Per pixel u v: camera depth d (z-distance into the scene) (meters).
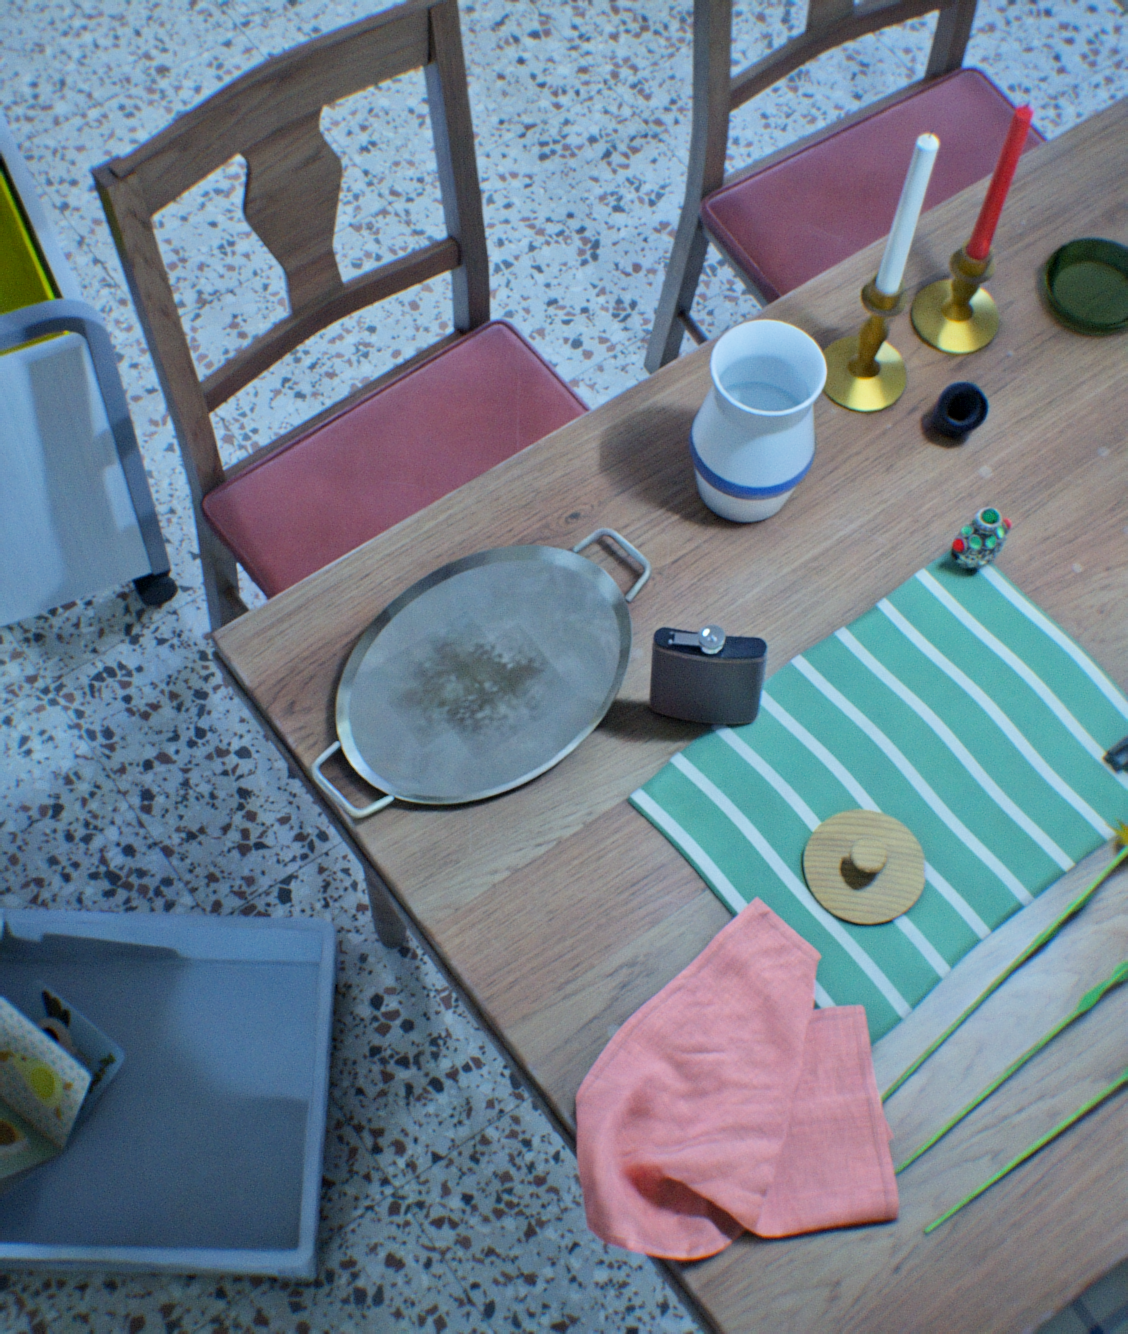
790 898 1.818
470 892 1.813
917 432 2.040
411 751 1.866
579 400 2.410
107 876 2.611
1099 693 1.917
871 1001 1.778
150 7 3.246
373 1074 2.511
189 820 2.648
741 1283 1.674
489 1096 2.505
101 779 2.669
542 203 3.104
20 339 2.219
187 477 2.355
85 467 2.471
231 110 2.007
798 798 1.861
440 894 1.811
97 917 2.461
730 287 3.048
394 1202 2.445
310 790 1.882
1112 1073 1.761
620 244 3.075
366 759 1.861
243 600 2.594
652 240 3.080
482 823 1.842
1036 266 2.135
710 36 2.345
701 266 2.721
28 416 2.342
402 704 1.886
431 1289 2.402
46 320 2.211
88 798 2.657
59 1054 2.379
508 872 1.822
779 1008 1.759
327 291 2.285
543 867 1.825
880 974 1.789
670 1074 1.742
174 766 2.680
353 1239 2.424
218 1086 2.490
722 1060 1.742
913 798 1.865
